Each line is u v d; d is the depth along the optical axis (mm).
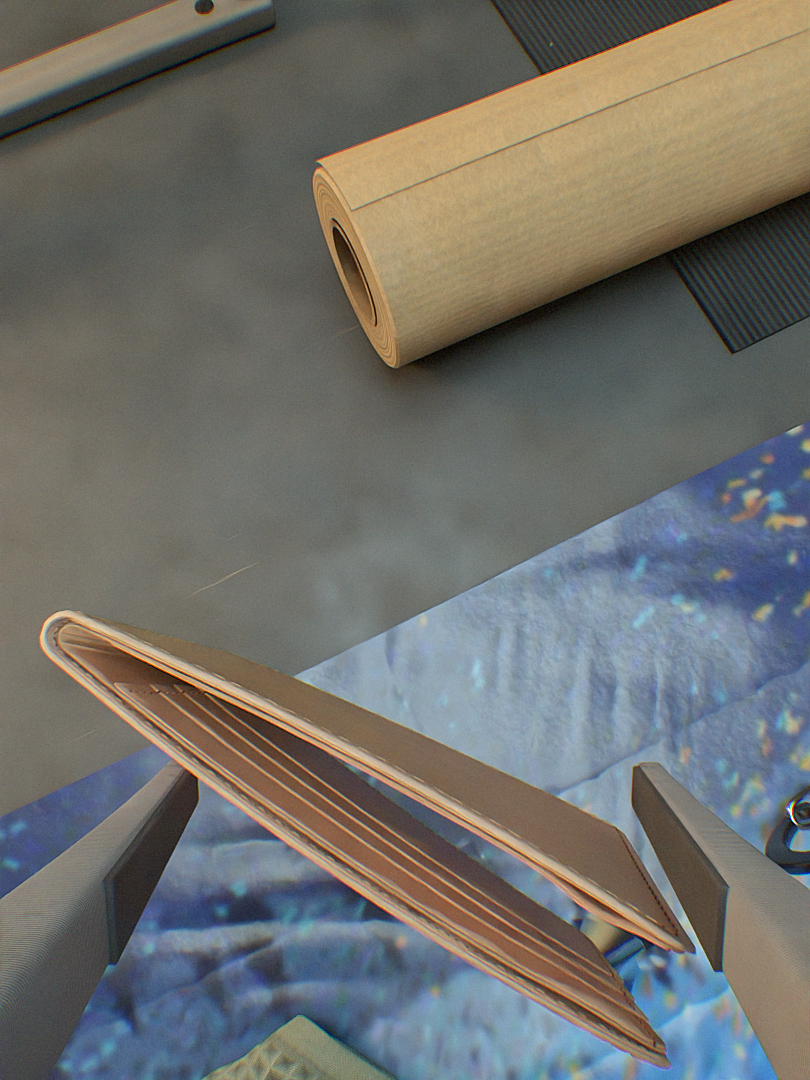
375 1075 243
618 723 276
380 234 249
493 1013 253
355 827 147
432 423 308
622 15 356
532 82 271
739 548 291
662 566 291
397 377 314
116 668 146
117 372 318
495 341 317
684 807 123
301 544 297
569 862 123
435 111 347
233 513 301
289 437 309
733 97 261
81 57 343
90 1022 256
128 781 276
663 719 276
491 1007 254
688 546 292
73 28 366
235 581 294
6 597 295
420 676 282
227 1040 253
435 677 282
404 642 286
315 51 358
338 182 254
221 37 353
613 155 257
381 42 358
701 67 261
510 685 281
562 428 307
